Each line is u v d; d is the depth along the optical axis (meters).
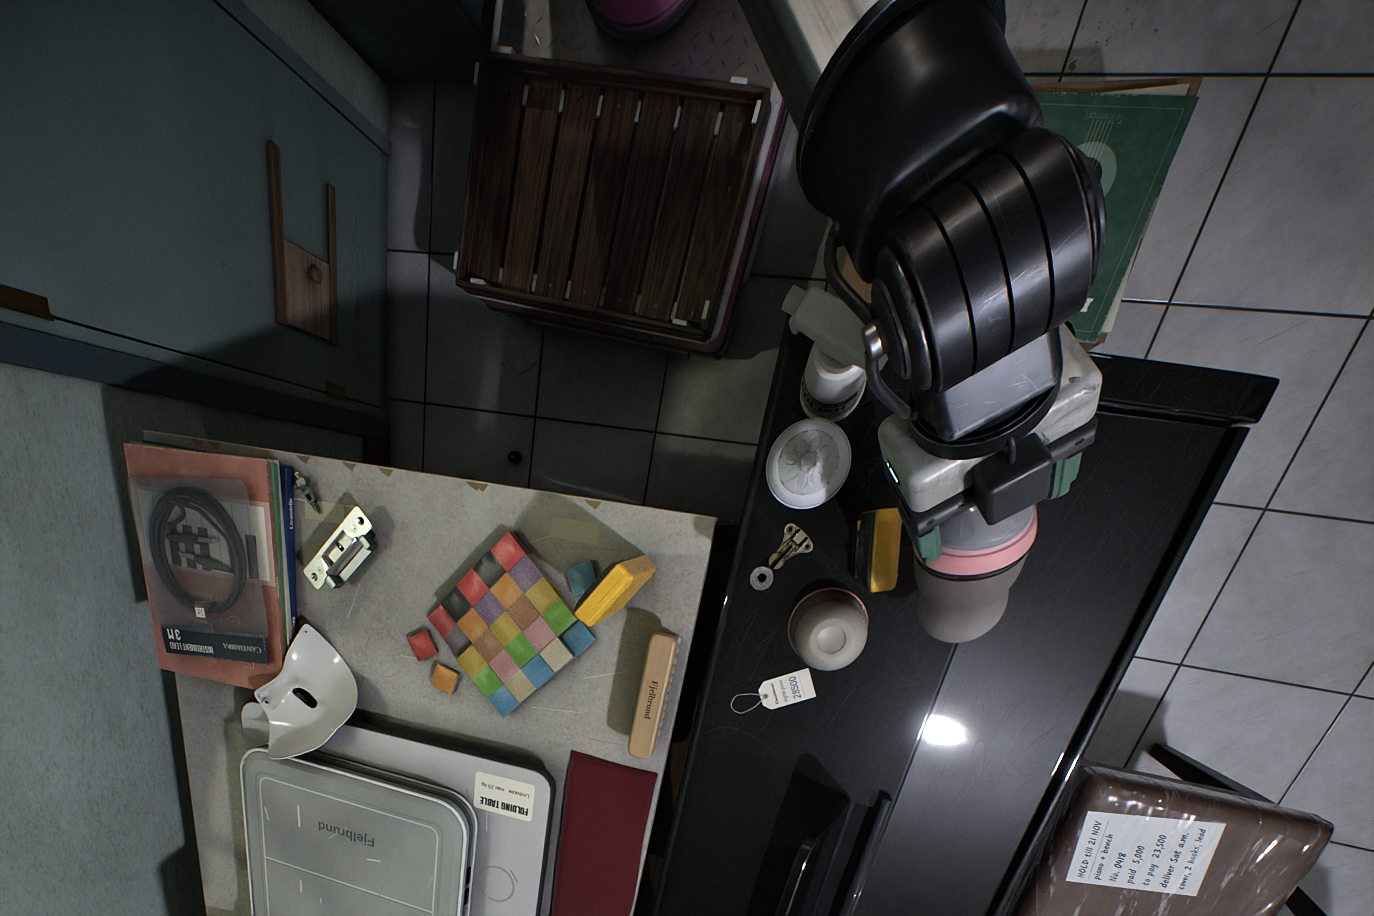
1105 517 0.735
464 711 0.904
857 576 0.660
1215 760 1.447
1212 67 1.087
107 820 1.235
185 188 1.076
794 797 0.821
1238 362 1.206
